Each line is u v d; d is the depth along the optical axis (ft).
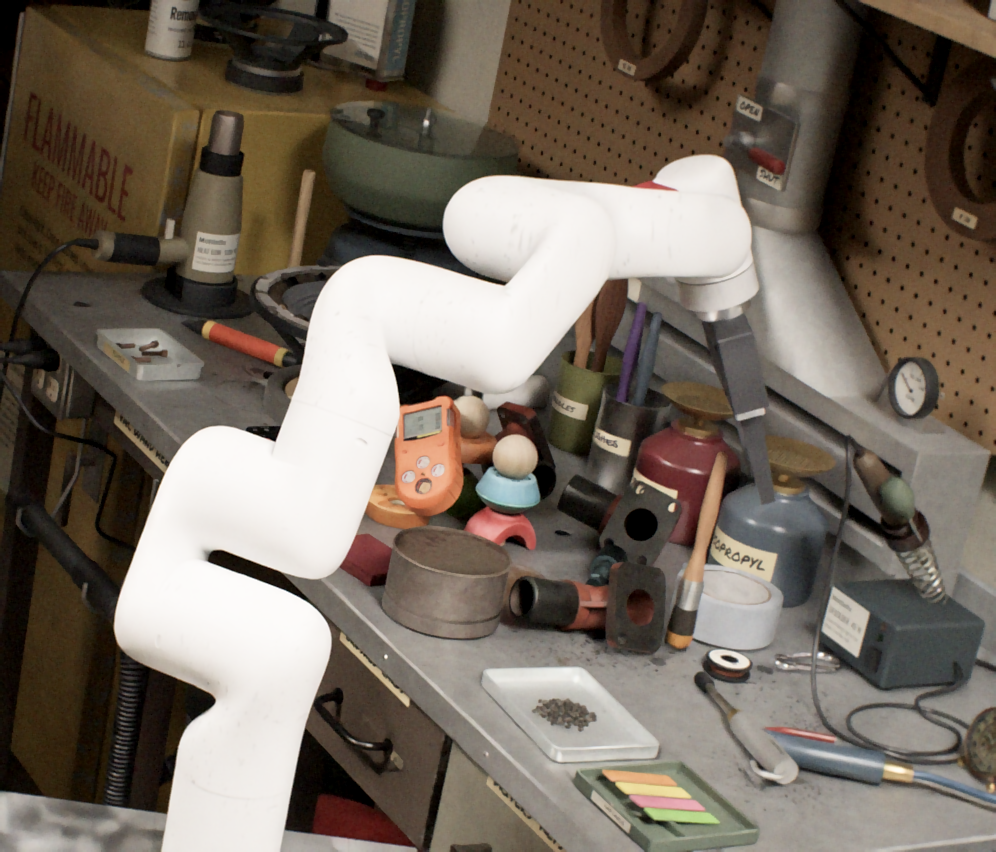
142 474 12.177
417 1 12.857
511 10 11.916
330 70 12.742
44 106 12.842
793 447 9.319
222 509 6.849
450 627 8.468
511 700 8.016
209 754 6.869
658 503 9.307
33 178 12.978
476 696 8.125
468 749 7.976
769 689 8.549
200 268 11.194
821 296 9.650
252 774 6.871
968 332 9.296
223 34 11.968
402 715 8.525
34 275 10.992
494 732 7.910
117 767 10.429
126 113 11.979
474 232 7.120
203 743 6.876
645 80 10.610
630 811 7.545
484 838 8.092
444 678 8.209
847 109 9.856
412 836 8.481
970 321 9.285
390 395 6.844
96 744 12.653
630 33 11.096
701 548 8.588
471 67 12.426
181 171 11.647
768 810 7.727
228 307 11.276
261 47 12.232
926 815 7.870
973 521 9.440
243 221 11.874
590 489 9.511
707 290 8.075
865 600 8.746
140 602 6.878
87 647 12.483
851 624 8.778
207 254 11.172
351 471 6.803
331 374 6.808
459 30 12.515
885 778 7.991
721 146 10.554
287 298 10.197
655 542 9.285
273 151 11.801
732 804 7.613
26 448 11.497
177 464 6.914
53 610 12.847
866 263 9.781
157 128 11.685
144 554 6.896
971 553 9.452
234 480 6.839
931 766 8.202
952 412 9.379
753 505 9.171
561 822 7.530
